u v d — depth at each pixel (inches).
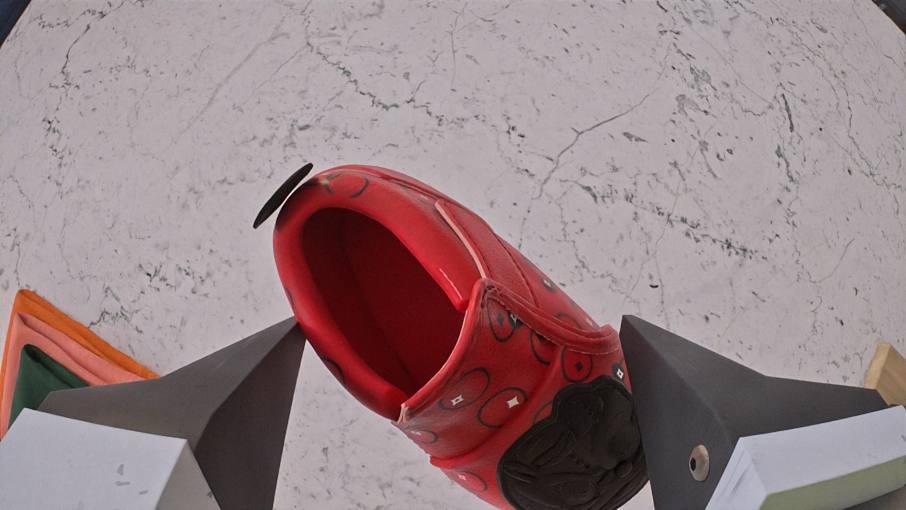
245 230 11.73
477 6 12.43
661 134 12.34
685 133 12.38
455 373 3.76
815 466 2.25
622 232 12.08
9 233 11.39
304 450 11.37
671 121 12.38
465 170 12.05
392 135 12.05
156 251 11.59
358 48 12.20
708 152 12.36
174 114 11.89
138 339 11.39
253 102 11.99
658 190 12.21
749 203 12.31
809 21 13.02
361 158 11.97
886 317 12.28
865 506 2.30
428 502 11.39
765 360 11.99
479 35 12.36
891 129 12.87
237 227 11.72
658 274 12.04
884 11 42.97
